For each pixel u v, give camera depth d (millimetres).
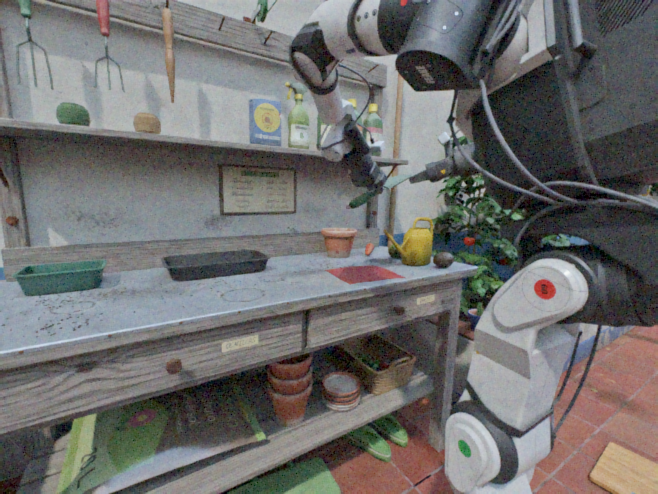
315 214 1484
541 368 525
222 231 1266
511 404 549
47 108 940
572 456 1325
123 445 857
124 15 958
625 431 1472
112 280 946
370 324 982
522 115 440
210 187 1217
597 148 387
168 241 1118
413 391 1298
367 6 454
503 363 554
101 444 863
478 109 492
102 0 885
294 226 1434
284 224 1406
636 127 351
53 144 958
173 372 658
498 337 532
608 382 1866
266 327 791
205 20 1074
